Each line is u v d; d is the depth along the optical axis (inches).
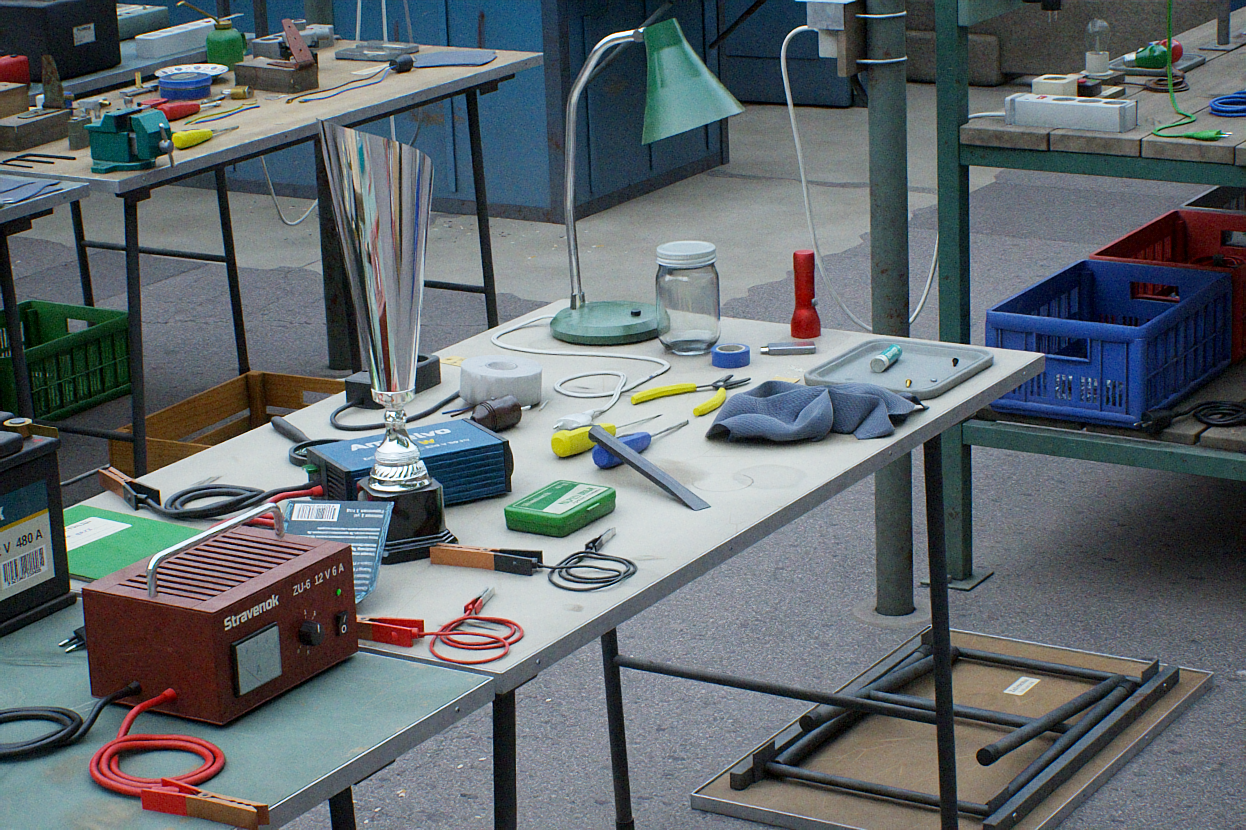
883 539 195.02
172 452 218.03
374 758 103.02
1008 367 144.84
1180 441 192.74
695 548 121.34
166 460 226.62
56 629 115.31
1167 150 186.28
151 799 98.40
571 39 306.29
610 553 121.17
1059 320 194.04
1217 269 205.32
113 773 100.87
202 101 219.42
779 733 176.75
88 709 107.29
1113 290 208.47
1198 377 200.46
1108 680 179.40
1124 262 208.79
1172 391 197.42
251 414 235.25
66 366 248.24
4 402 242.98
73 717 105.70
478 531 124.48
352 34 317.57
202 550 110.08
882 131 187.37
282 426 138.60
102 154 199.32
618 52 303.38
